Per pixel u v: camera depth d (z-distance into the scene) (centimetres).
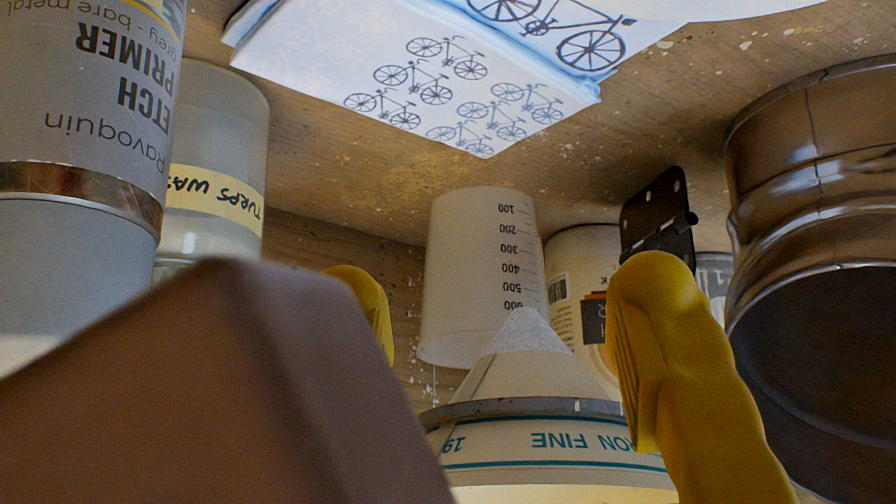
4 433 5.1
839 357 54.4
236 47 42.7
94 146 28.4
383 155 56.6
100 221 27.9
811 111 47.4
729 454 15.0
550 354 40.2
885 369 53.3
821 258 40.3
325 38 41.6
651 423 17.4
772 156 48.6
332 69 44.0
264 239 63.2
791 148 47.6
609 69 46.9
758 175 49.4
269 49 42.0
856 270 57.4
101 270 27.6
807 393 52.0
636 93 49.6
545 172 59.3
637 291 18.8
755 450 15.1
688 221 55.9
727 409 16.0
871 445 49.4
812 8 42.7
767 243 45.5
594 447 35.4
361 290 19.2
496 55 42.9
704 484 14.5
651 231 60.2
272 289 5.3
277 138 54.3
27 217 27.0
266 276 5.3
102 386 5.0
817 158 46.3
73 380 5.1
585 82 45.5
